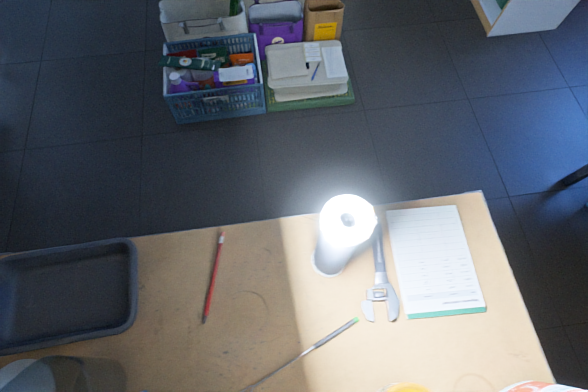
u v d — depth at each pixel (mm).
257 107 1830
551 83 1974
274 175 1736
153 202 1676
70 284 642
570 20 2167
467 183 1726
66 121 1855
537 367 596
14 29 2110
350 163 1765
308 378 587
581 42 2096
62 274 649
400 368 594
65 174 1732
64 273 650
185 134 1827
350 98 1869
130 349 603
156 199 1683
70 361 595
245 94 1712
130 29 2118
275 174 1738
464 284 644
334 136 1827
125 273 651
